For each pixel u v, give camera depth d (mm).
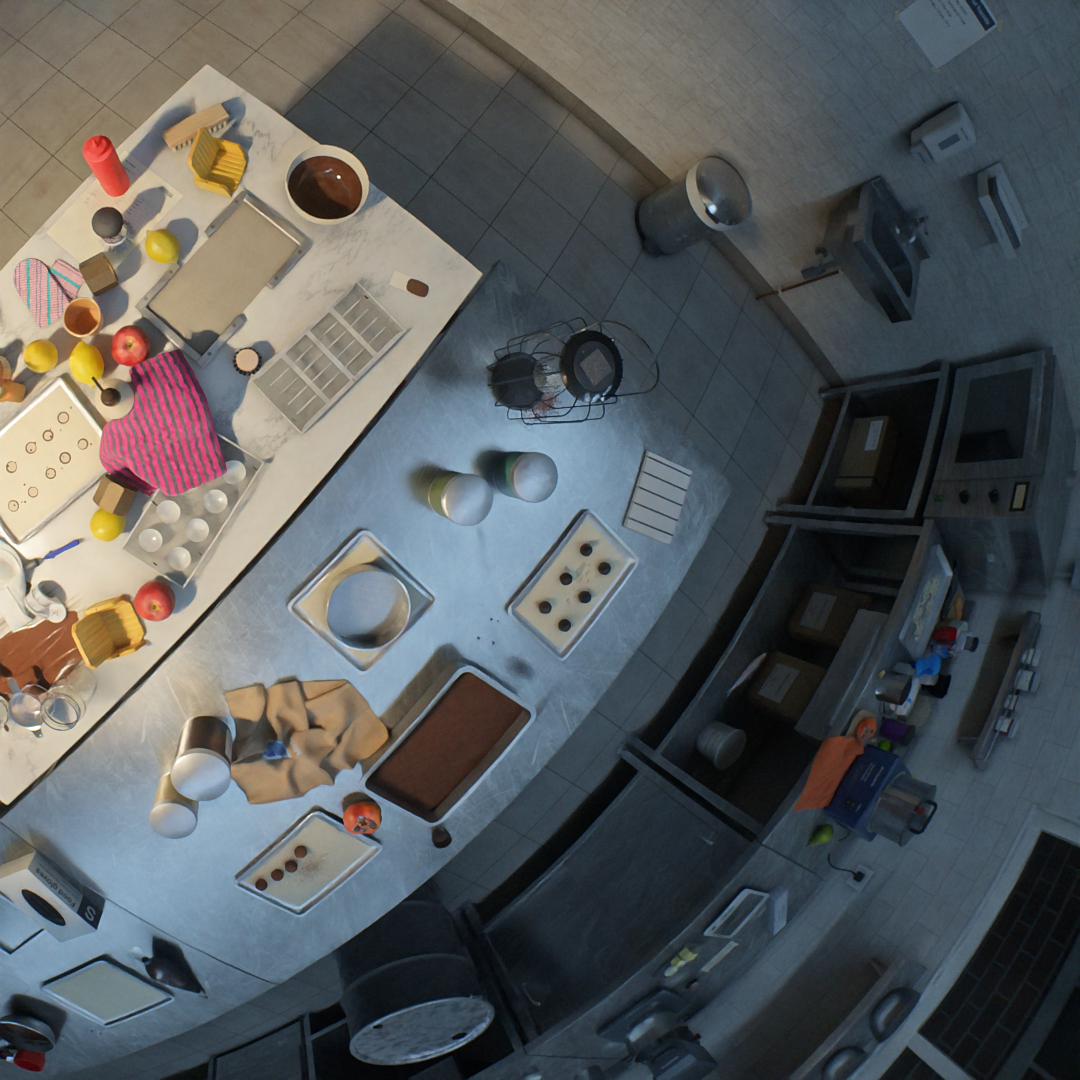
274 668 912
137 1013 692
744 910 643
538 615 918
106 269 990
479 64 2172
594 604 918
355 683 904
